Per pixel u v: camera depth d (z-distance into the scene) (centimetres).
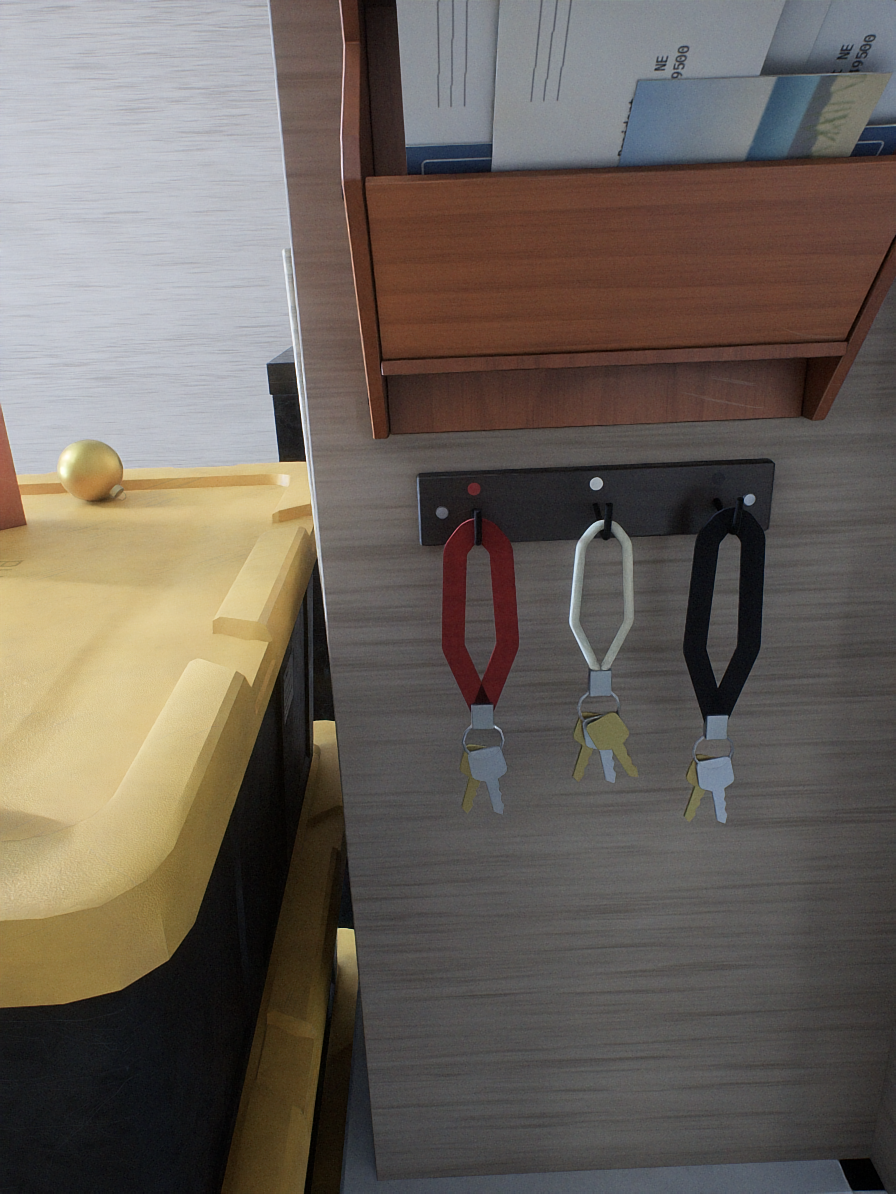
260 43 268.4
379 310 44.7
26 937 32.9
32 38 266.6
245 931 64.6
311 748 106.7
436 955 68.8
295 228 50.0
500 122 37.0
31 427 307.5
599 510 54.2
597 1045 72.5
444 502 54.6
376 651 59.5
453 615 53.9
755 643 55.1
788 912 68.2
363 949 68.4
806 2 33.5
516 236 41.4
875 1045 73.2
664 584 58.3
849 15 34.2
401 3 32.6
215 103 273.7
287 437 144.6
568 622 59.1
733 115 37.1
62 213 283.7
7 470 85.6
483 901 67.1
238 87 272.3
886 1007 71.8
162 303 294.0
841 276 44.1
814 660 60.5
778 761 63.3
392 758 62.4
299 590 71.4
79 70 269.8
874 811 65.0
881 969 70.4
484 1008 70.8
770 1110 75.6
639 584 58.2
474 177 38.9
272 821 79.0
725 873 66.7
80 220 284.5
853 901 67.9
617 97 36.2
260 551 72.4
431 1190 76.5
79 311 294.3
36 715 50.6
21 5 263.6
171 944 35.9
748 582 53.6
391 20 46.0
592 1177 77.1
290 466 101.9
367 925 67.6
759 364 52.6
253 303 294.7
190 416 307.4
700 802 64.4
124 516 89.8
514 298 44.4
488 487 54.3
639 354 47.5
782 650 60.2
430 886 66.5
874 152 39.6
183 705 47.7
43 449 310.3
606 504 50.6
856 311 46.1
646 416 53.6
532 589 58.1
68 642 60.1
